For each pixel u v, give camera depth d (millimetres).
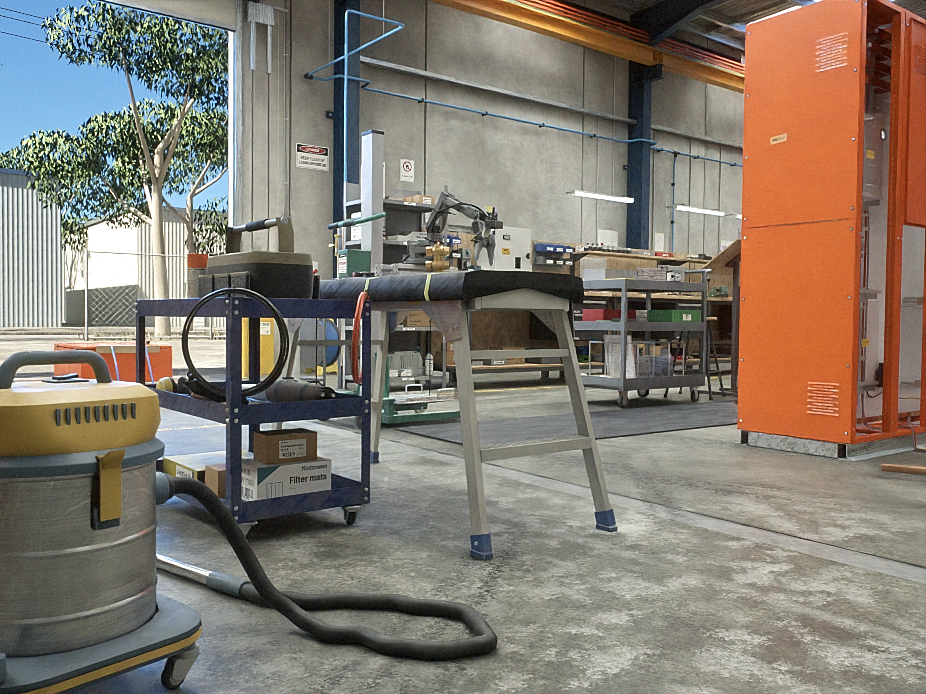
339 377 7147
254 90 8776
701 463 3599
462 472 3329
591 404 6057
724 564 2109
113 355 5484
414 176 10052
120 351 5561
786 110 3937
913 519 2614
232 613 1724
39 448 1206
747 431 4131
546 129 11352
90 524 1245
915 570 2075
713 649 1562
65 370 5757
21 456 1203
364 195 4804
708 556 2179
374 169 4743
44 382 1400
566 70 11548
